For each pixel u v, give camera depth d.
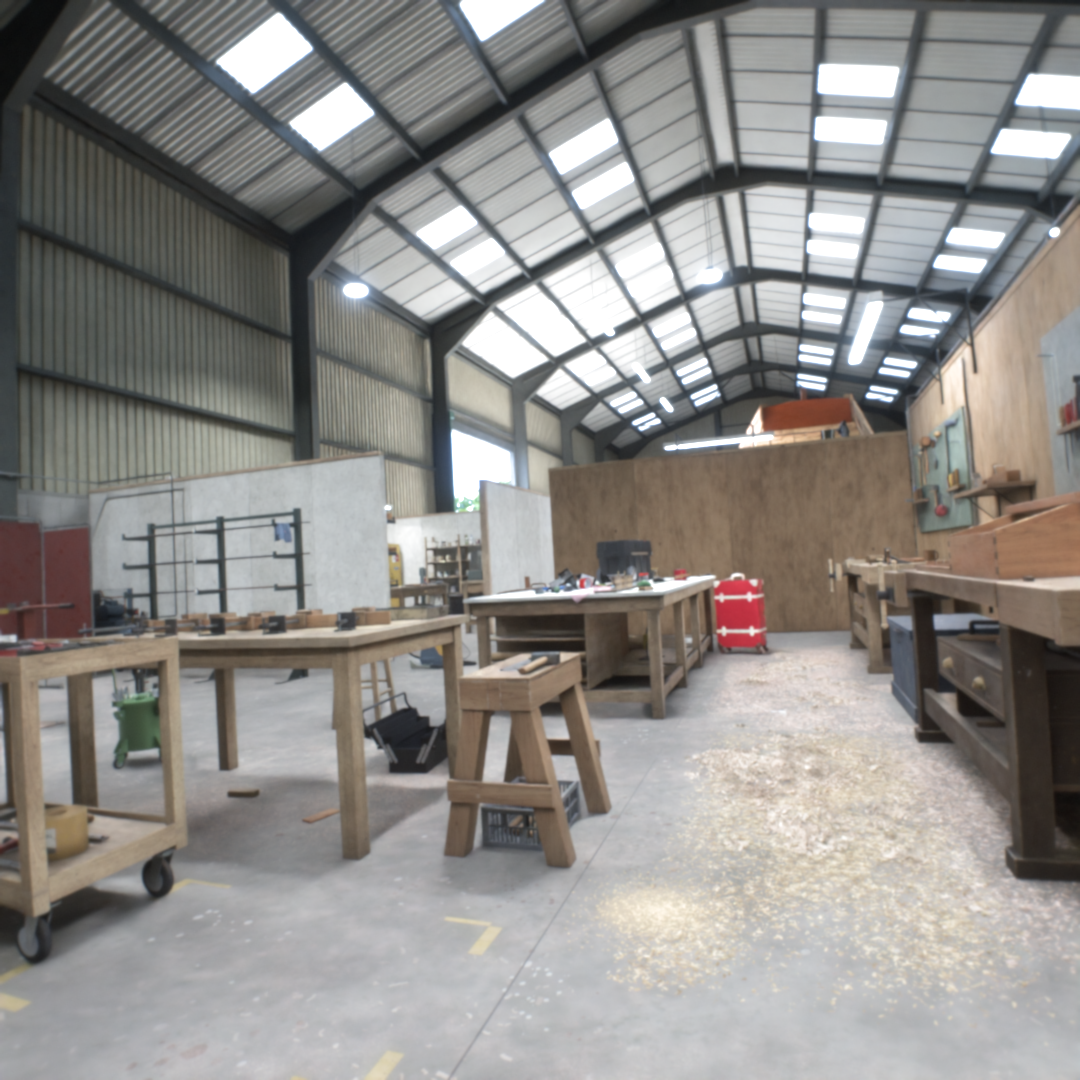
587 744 2.706
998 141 13.605
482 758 2.364
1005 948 1.576
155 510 9.214
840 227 18.956
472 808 2.340
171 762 2.118
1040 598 1.584
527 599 4.498
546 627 4.848
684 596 5.076
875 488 8.323
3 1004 1.554
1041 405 3.452
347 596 8.148
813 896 1.901
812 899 1.893
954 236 17.830
